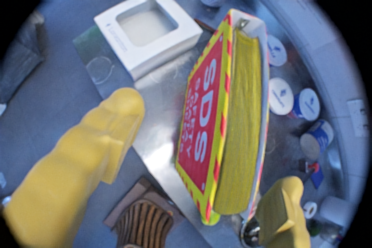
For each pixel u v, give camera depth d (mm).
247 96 185
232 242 510
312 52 418
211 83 233
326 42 328
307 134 476
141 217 1000
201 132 254
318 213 570
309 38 388
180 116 480
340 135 475
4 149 1152
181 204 485
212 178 179
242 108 183
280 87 404
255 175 187
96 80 449
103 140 56
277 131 520
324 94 475
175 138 479
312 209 534
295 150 533
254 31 207
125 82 459
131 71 380
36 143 1227
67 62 1250
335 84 395
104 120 67
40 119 1229
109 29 350
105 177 65
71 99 1270
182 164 372
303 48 446
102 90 452
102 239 1320
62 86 1254
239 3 499
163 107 474
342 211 420
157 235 941
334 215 460
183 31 373
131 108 78
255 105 185
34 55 953
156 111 472
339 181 532
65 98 1262
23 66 930
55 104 1249
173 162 480
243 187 187
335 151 510
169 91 475
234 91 182
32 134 1218
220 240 504
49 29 1192
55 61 1230
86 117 64
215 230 501
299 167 532
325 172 565
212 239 500
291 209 69
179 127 480
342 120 435
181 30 372
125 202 1215
